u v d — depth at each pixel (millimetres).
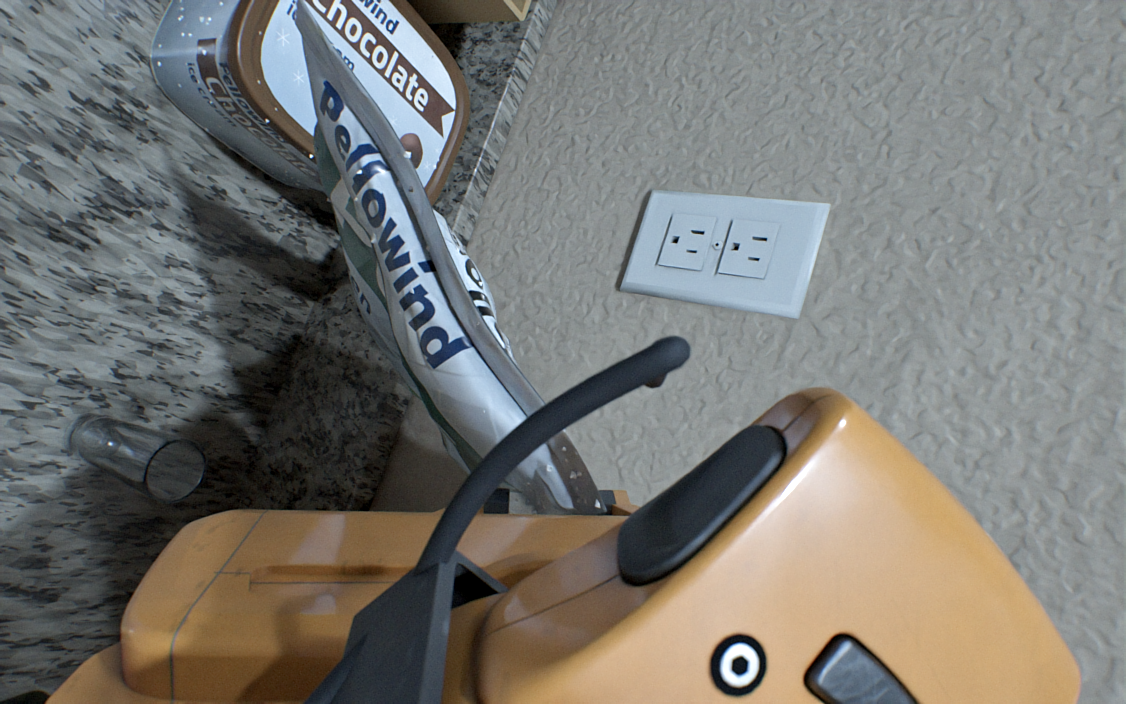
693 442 460
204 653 168
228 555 205
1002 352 405
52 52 429
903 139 463
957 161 446
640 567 116
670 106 543
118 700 168
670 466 461
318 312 593
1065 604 360
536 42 603
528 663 110
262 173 546
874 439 119
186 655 168
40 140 431
